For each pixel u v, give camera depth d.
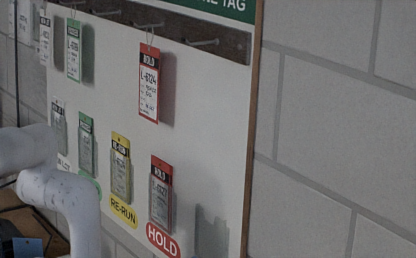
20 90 2.256
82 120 1.840
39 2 1.975
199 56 1.350
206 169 1.427
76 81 1.737
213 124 1.369
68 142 1.968
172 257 1.630
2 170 1.144
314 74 1.135
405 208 1.051
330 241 1.207
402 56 0.977
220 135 1.359
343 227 1.173
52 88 1.980
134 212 1.732
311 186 1.213
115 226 1.882
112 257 1.948
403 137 1.019
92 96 1.774
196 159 1.448
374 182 1.090
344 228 1.171
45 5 1.943
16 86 2.233
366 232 1.131
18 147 1.175
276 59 1.199
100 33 1.661
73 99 1.875
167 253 1.645
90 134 1.819
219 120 1.349
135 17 1.490
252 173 1.337
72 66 1.737
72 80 1.854
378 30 1.000
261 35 1.215
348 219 1.158
